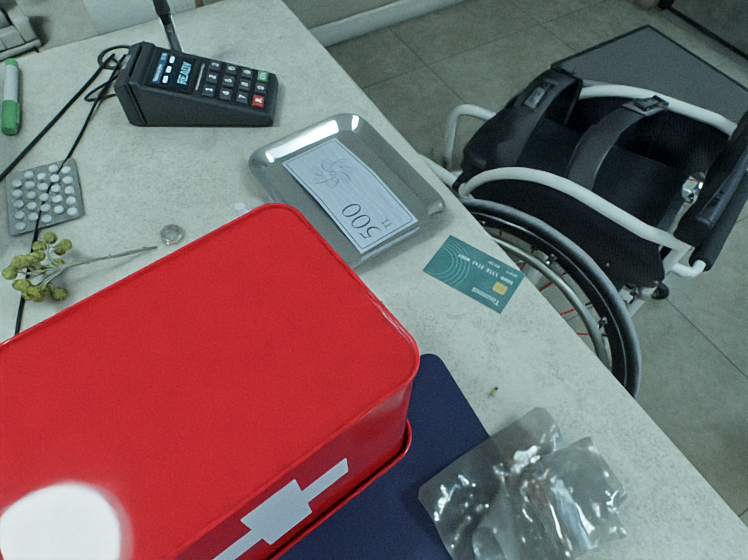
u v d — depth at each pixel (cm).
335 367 29.1
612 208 87.2
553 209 96.8
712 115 100.2
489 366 46.4
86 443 26.6
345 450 30.4
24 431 26.9
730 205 93.7
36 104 64.7
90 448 26.5
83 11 104.1
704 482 41.3
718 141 103.4
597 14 238.7
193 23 74.5
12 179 57.4
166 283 31.9
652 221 100.3
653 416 136.8
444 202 54.8
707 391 140.7
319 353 29.5
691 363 145.1
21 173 57.9
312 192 56.1
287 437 26.9
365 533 38.9
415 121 197.8
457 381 45.6
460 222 55.3
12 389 28.1
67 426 27.1
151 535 24.4
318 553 38.1
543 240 93.0
